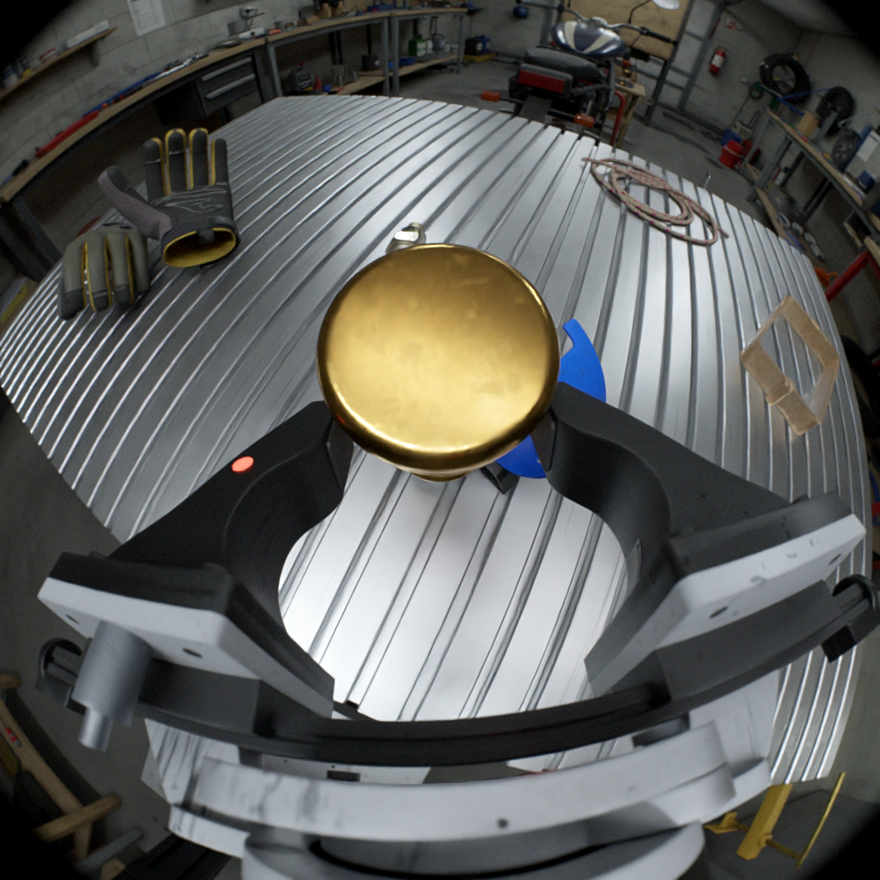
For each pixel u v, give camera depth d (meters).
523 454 0.235
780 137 2.296
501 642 0.218
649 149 2.374
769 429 0.285
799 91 1.584
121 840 0.357
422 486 0.247
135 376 0.271
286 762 0.384
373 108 0.538
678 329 0.323
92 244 0.234
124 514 0.220
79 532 0.903
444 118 0.524
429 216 0.369
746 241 0.432
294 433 0.085
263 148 0.461
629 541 0.074
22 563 0.799
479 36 3.357
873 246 0.759
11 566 0.779
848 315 1.463
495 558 0.230
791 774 0.140
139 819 0.486
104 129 0.734
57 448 0.240
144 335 0.291
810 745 0.150
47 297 0.324
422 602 0.216
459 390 0.075
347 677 0.194
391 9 1.767
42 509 0.909
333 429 0.089
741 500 0.054
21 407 0.251
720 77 2.557
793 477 0.263
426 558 0.239
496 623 0.213
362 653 0.201
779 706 0.175
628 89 1.731
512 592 0.221
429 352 0.076
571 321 0.151
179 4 0.710
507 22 3.150
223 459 0.246
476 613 0.215
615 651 0.051
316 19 1.291
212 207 0.296
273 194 0.389
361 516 0.236
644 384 0.291
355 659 0.199
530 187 0.411
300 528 0.085
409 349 0.076
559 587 0.223
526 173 0.429
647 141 2.480
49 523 0.893
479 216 0.372
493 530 0.249
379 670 0.197
